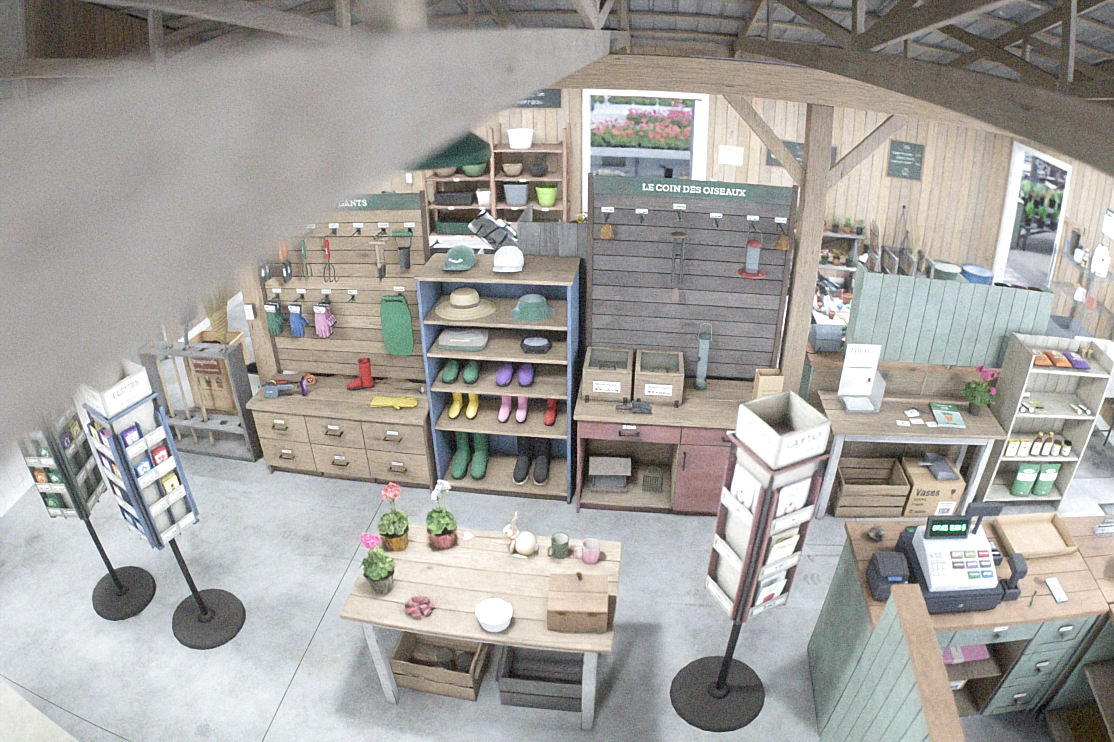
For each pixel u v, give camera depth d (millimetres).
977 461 3997
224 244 356
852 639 2648
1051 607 2290
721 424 3957
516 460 4855
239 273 375
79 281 241
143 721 2770
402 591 2842
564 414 4531
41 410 221
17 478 4284
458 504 4554
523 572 2963
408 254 4143
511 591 2858
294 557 4033
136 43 5201
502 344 4256
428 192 8302
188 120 305
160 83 275
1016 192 6982
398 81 597
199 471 4795
